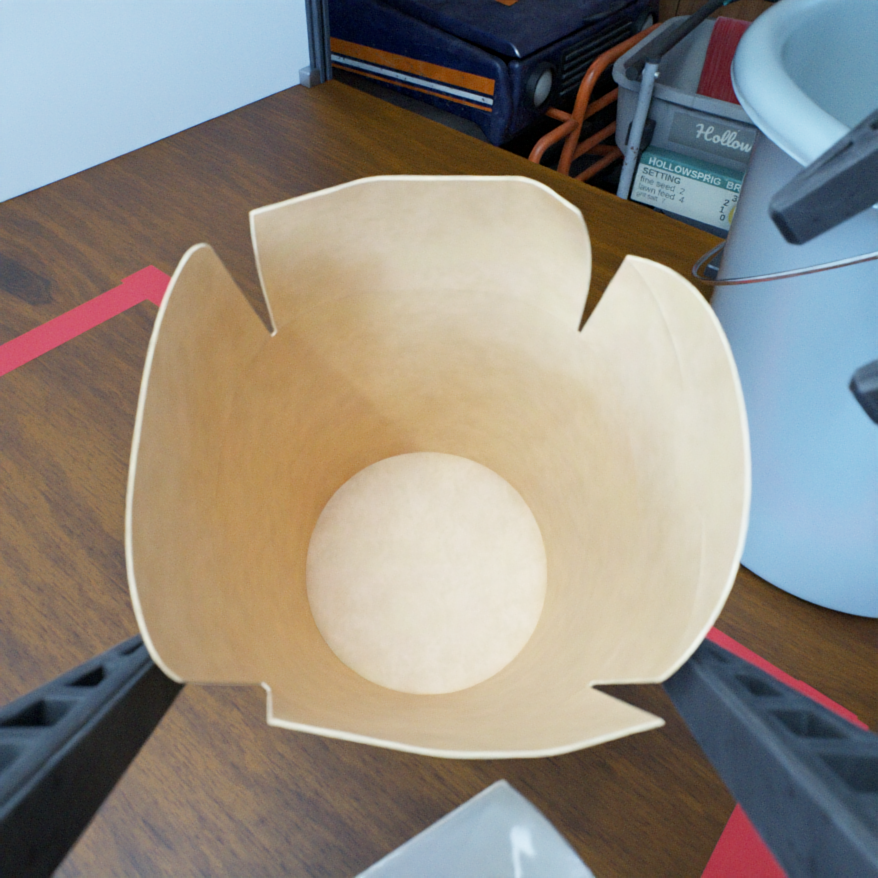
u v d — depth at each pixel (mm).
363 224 156
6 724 97
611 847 359
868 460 351
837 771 92
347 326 184
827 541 400
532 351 188
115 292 632
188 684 404
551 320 176
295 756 381
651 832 364
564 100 1500
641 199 1353
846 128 279
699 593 122
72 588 441
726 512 119
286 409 191
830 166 143
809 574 426
